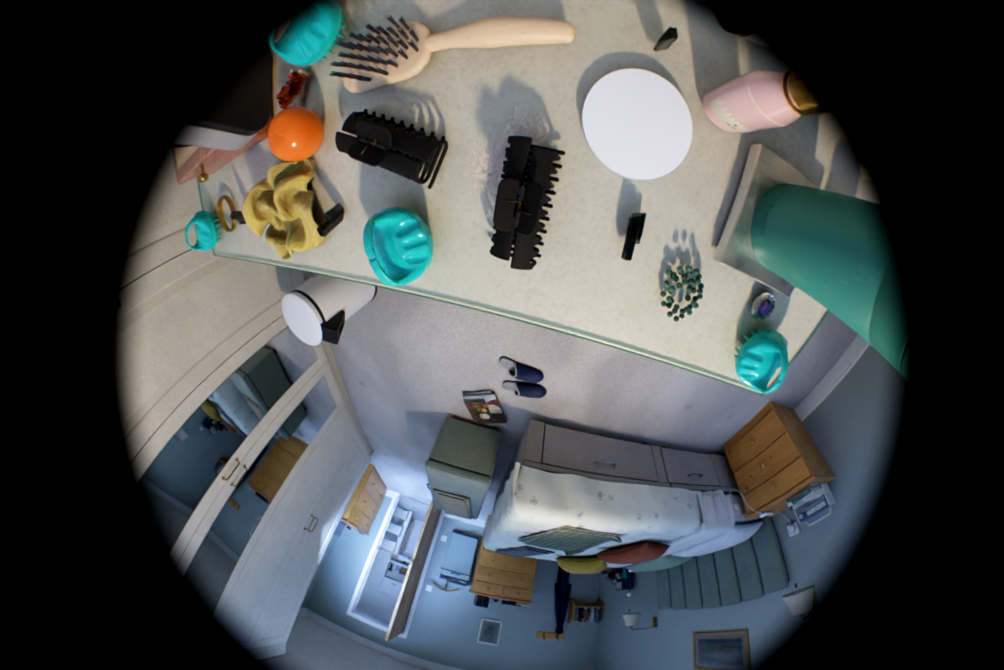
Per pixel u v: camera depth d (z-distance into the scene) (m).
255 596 0.657
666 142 0.144
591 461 1.337
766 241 0.141
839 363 0.838
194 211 0.377
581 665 1.802
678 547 1.236
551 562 3.055
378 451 2.479
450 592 2.481
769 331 0.203
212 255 0.518
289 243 0.231
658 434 1.516
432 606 2.271
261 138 0.152
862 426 0.587
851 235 0.058
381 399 1.788
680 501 1.132
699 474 1.305
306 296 0.775
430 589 2.446
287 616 0.871
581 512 1.057
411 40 0.098
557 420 1.566
